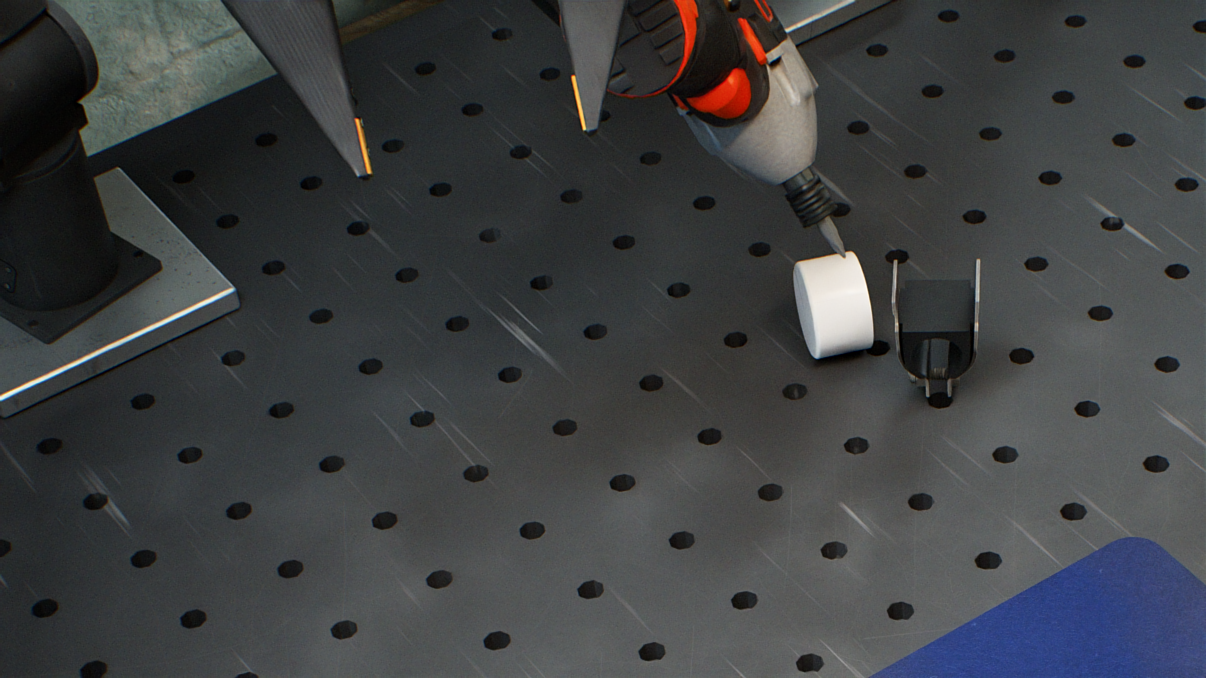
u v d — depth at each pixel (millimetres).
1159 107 1529
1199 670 1242
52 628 1297
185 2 2734
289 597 1304
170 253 1460
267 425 1386
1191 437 1349
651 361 1405
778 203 1487
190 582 1314
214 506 1348
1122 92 1539
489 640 1284
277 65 1032
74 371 1406
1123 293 1424
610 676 1260
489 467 1358
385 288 1454
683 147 1524
